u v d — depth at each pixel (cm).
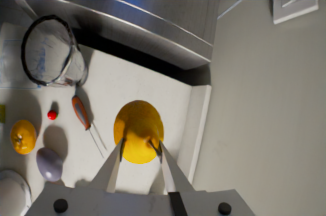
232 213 5.7
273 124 21.5
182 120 45.7
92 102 37.5
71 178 35.9
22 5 28.1
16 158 30.6
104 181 9.6
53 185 6.0
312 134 15.1
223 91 35.4
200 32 35.6
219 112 35.4
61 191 5.8
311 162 14.4
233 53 34.2
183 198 6.7
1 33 27.9
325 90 14.0
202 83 45.0
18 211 26.1
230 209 5.7
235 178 26.6
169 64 48.7
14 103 30.3
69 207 5.1
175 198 6.5
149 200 6.4
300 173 15.5
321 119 14.2
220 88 36.7
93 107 37.6
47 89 33.5
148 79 42.1
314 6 15.1
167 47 36.6
